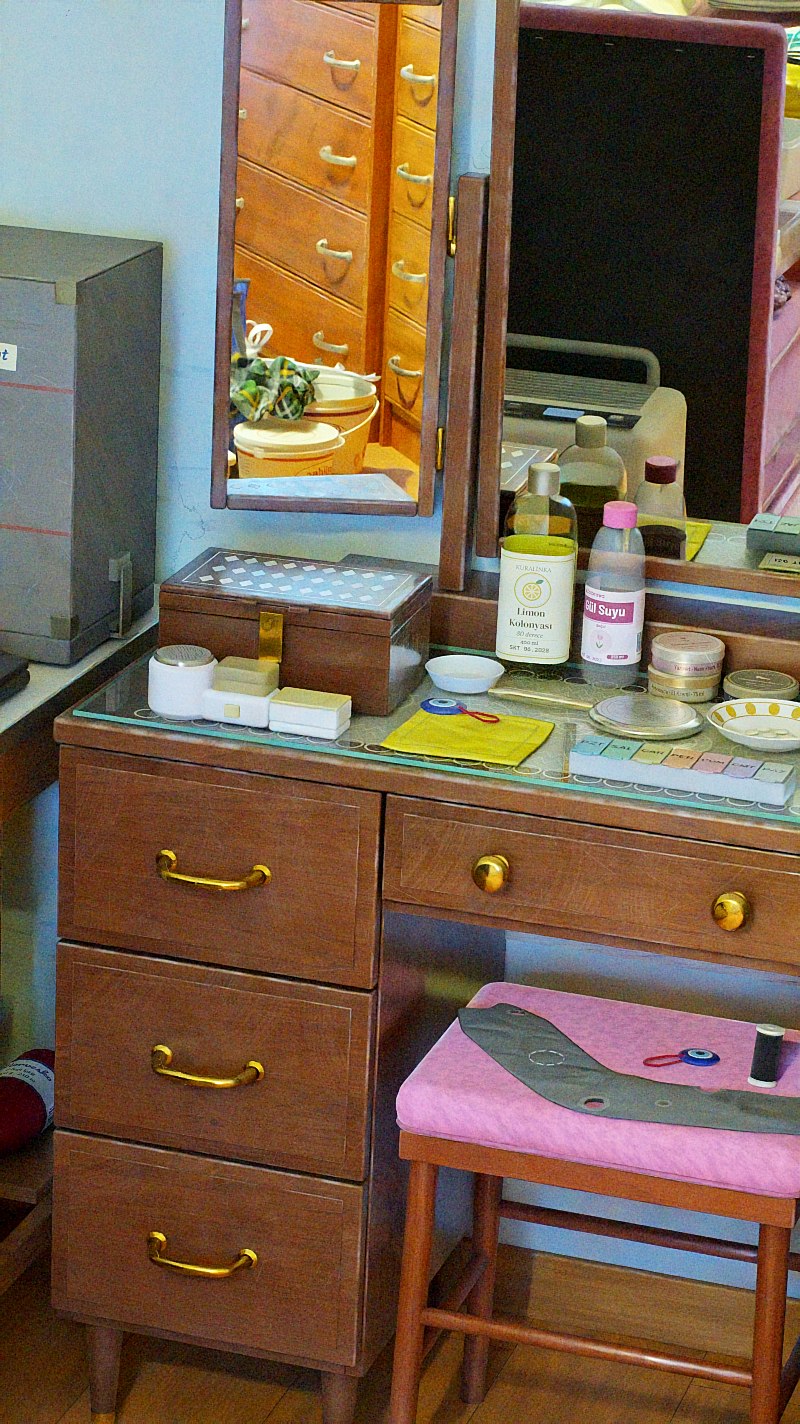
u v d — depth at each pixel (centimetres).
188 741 330.0
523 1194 386.2
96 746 333.1
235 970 337.0
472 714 335.3
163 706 332.2
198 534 375.9
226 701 331.1
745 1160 324.0
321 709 328.6
